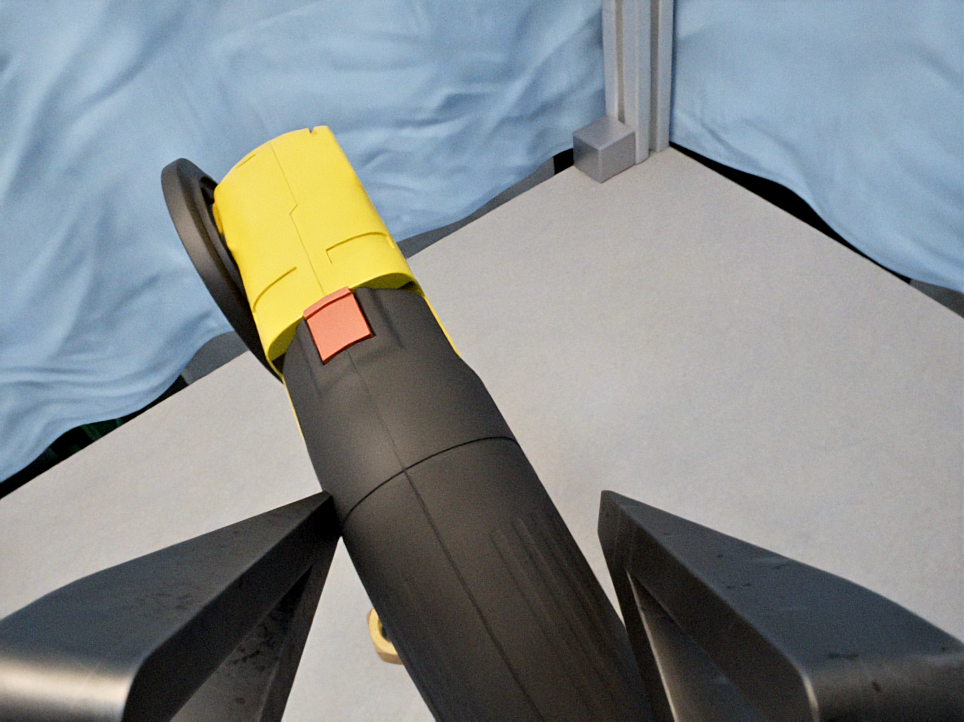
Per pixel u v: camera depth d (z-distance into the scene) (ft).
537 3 1.818
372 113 1.711
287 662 0.373
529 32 1.855
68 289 1.472
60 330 1.510
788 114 1.792
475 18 1.717
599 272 1.819
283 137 0.646
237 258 0.578
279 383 1.731
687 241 1.847
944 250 1.563
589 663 0.390
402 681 1.237
